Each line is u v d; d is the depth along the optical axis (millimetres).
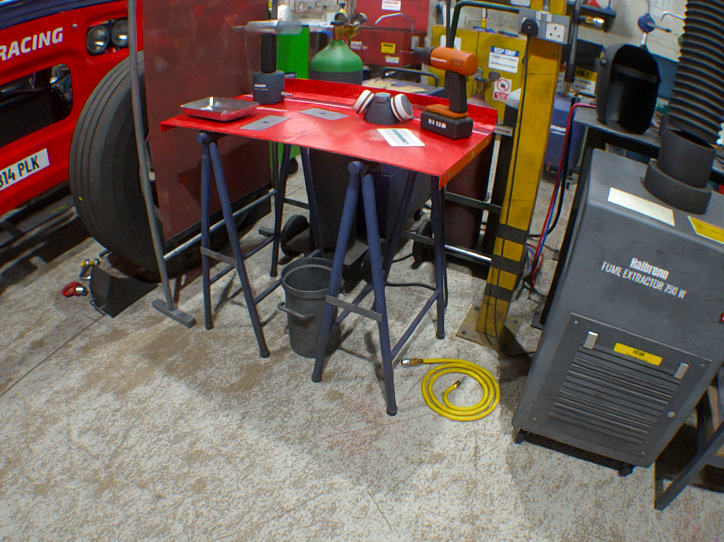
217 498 1096
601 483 1154
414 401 1451
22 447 1082
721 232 778
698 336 825
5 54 1281
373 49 3848
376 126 1202
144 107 1435
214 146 1216
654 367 912
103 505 999
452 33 1593
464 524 1073
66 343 1527
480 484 1183
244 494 1119
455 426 1366
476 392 1489
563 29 1037
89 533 909
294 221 2035
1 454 1030
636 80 1306
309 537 1028
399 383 1516
